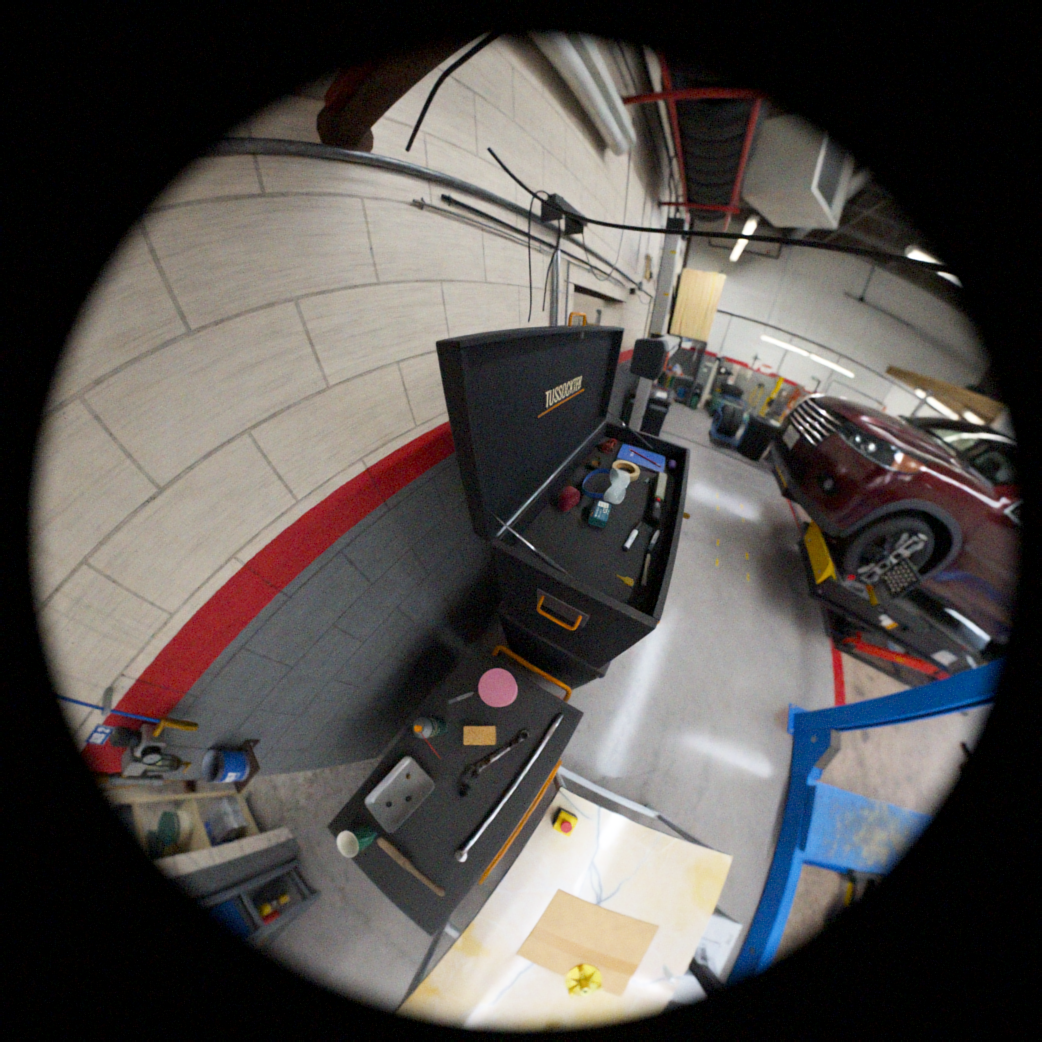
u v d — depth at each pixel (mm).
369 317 399
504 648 949
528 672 1604
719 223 2528
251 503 353
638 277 1677
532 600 676
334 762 790
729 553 2243
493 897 354
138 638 163
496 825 468
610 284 1282
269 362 282
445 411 742
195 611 275
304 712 599
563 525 715
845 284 1746
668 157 858
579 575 598
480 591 1568
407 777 547
